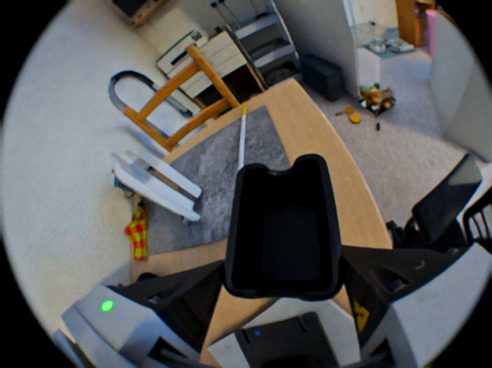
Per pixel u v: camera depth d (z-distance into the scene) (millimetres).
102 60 464
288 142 283
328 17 585
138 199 492
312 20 726
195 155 395
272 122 314
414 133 716
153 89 865
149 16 670
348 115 1025
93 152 415
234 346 165
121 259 391
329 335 124
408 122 758
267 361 127
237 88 1613
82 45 303
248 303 204
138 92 726
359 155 893
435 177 564
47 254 147
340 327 124
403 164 718
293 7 733
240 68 1409
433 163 592
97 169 420
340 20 533
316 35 846
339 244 68
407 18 545
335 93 1015
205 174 348
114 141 524
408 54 851
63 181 274
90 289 233
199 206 321
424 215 166
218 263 89
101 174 433
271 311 173
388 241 151
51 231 189
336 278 59
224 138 365
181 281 62
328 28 678
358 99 1024
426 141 650
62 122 281
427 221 159
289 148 277
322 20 651
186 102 1226
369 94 830
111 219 420
